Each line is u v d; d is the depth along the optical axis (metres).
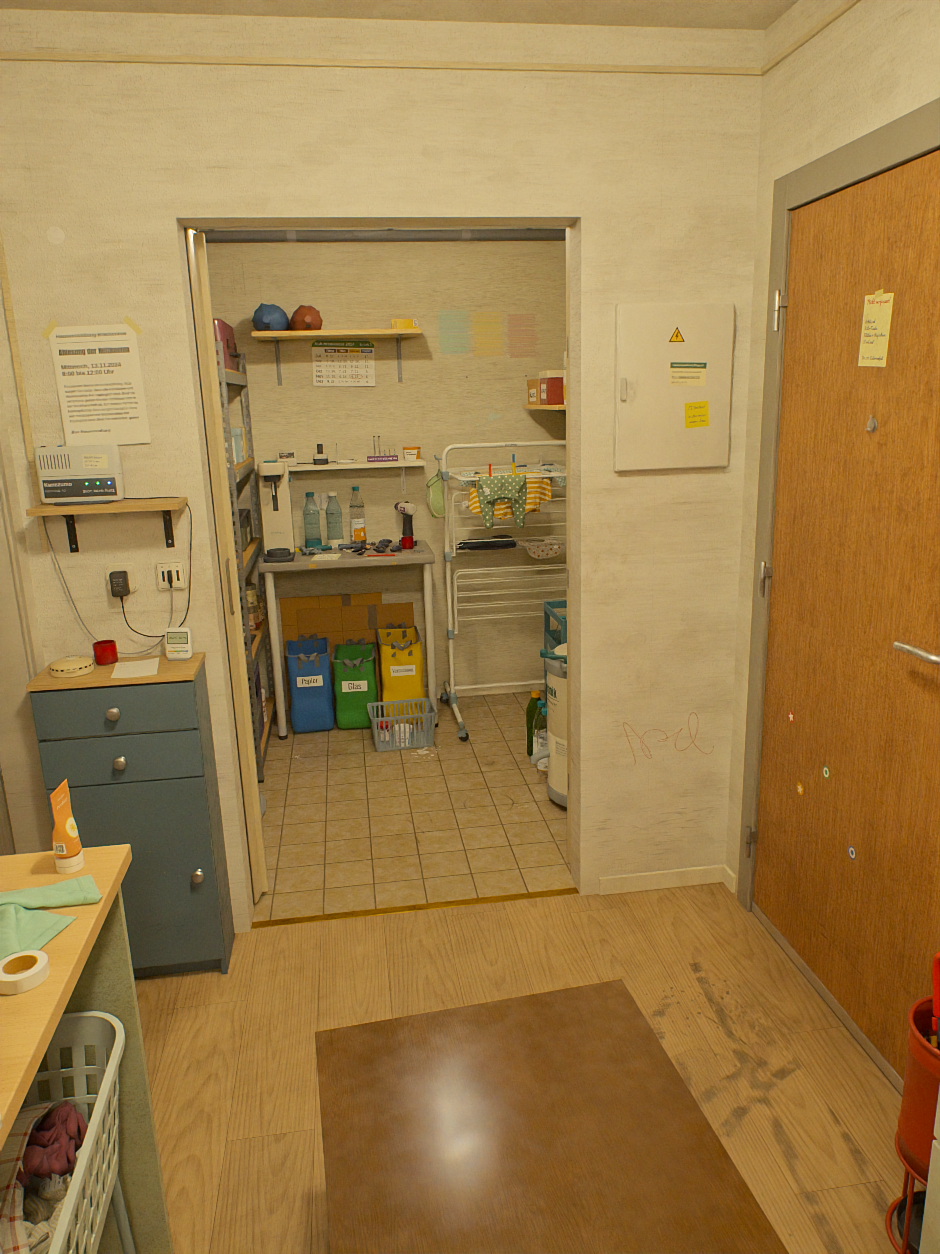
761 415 2.465
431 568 4.616
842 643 2.137
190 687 2.287
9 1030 1.017
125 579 2.366
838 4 1.978
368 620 4.610
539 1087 1.488
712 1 2.128
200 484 2.379
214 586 2.453
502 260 4.295
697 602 2.673
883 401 1.914
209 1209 1.787
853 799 2.134
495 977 2.473
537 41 2.236
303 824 3.402
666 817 2.839
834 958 2.270
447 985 2.446
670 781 2.809
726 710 2.776
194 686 2.307
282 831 3.351
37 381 2.259
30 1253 1.262
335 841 3.263
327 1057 1.571
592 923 2.711
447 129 2.255
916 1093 1.570
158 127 2.160
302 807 3.544
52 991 1.083
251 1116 2.017
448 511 4.556
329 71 2.184
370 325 4.279
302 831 3.346
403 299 4.272
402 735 4.097
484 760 3.949
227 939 2.560
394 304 4.272
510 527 4.624
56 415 2.285
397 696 4.338
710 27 2.280
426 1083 1.504
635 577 2.624
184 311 2.269
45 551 2.351
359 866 3.083
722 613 2.693
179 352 2.291
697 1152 1.352
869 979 2.115
